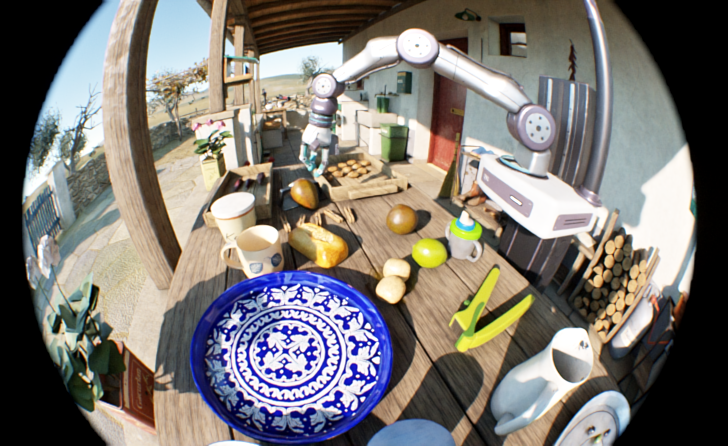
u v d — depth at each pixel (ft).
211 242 1.729
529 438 0.449
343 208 2.263
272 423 0.634
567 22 2.174
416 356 0.996
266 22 9.023
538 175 1.276
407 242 1.811
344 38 16.962
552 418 0.485
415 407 0.760
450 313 1.217
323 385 0.829
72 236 4.935
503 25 4.864
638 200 2.127
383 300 1.262
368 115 12.236
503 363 0.884
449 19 6.442
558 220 1.016
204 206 2.285
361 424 0.699
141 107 1.141
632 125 1.797
